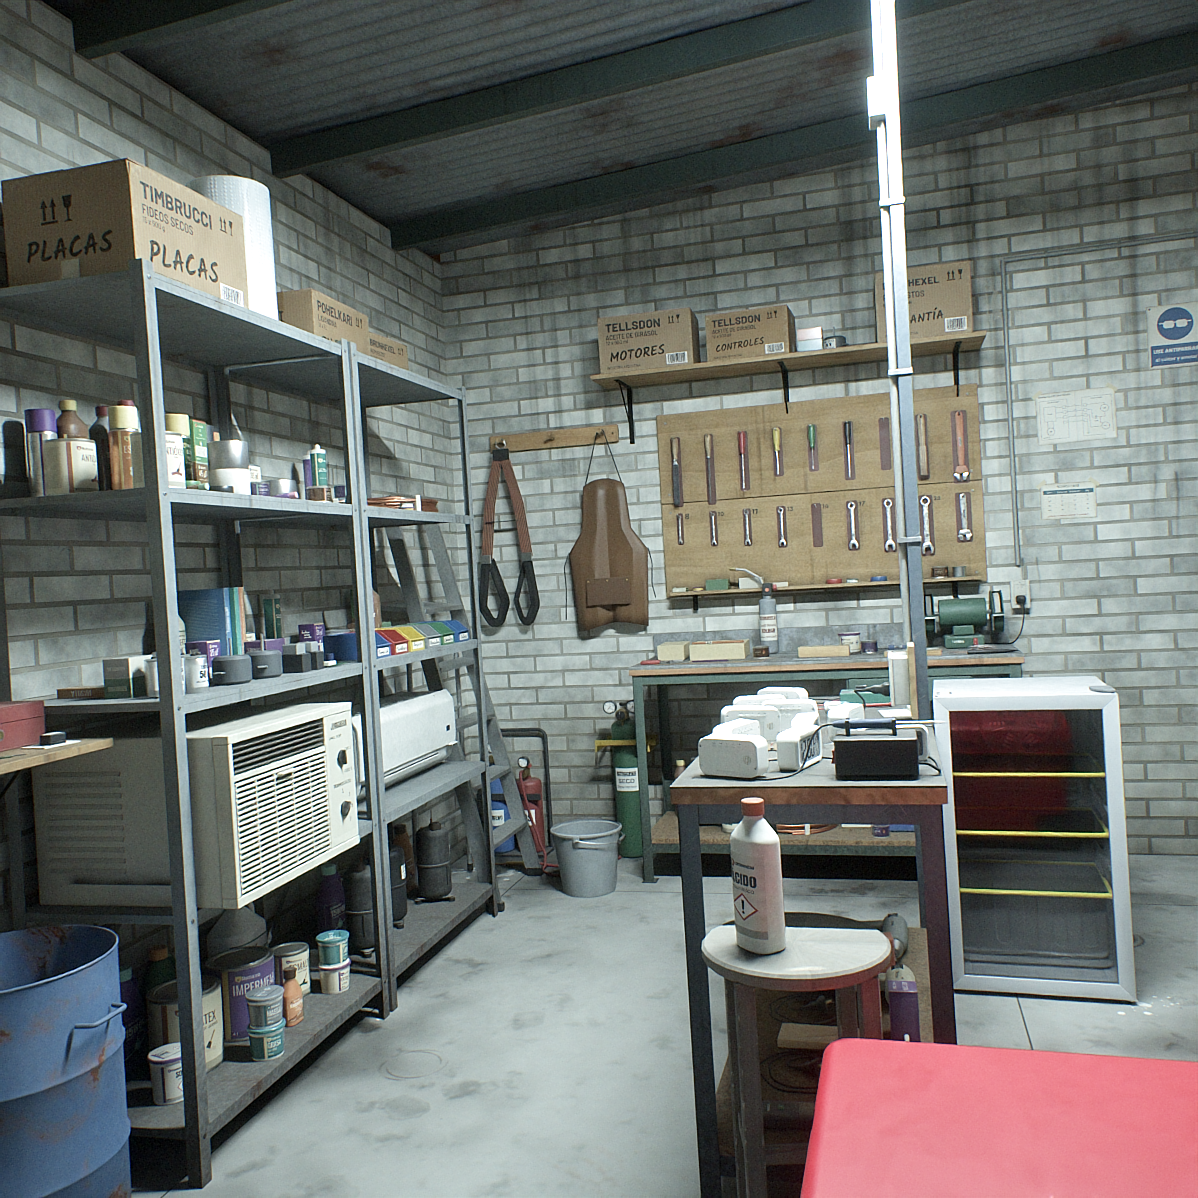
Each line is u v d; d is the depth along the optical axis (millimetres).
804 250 4684
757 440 4744
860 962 1751
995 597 4336
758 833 1814
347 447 3201
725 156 4239
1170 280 4320
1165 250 4322
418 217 4604
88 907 2471
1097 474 4410
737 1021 1759
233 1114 2479
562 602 5021
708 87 3733
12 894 2465
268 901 3474
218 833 2388
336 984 3093
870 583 4556
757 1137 1759
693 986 2060
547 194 4432
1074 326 4415
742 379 4771
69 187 2434
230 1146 2527
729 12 3292
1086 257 4396
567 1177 2306
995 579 4524
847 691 3067
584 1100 2633
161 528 2334
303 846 2716
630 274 4887
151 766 2424
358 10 3029
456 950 3746
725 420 4778
